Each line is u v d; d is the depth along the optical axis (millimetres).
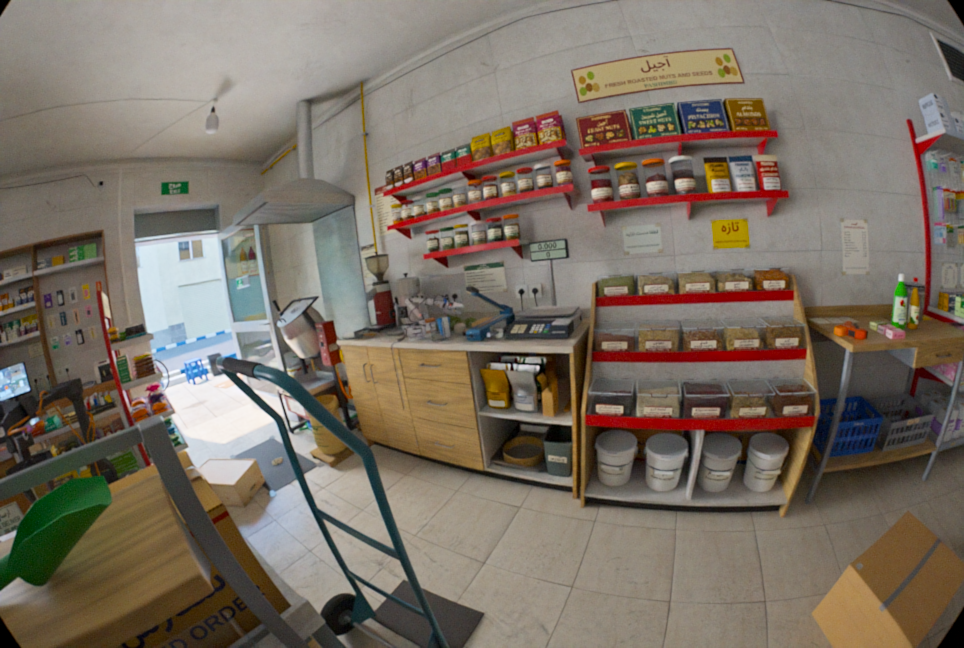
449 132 1996
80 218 1394
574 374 1375
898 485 541
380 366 1964
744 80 1054
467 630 824
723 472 1069
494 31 1651
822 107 838
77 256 1350
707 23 1034
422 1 1399
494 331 1641
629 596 853
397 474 1917
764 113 961
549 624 815
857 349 702
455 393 1705
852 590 270
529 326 1571
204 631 193
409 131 2145
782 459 955
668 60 1231
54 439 955
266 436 2490
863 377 978
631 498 1284
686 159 1287
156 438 169
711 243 1394
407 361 1832
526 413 1591
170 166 2225
